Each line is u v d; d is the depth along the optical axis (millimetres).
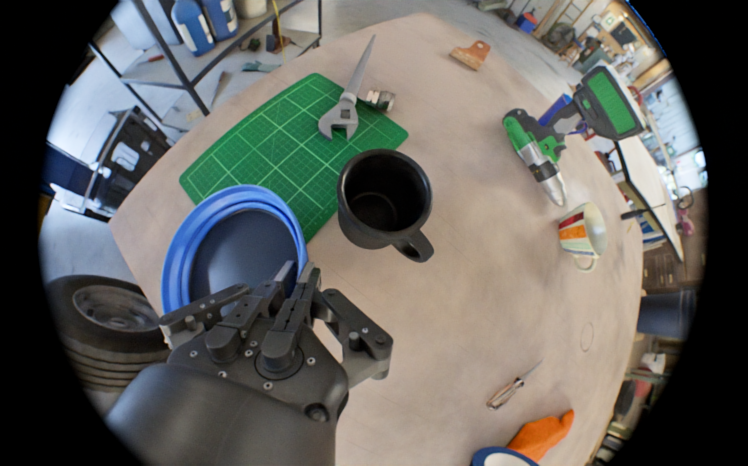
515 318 258
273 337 70
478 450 187
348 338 92
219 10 479
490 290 262
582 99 179
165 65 535
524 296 270
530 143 301
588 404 234
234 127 255
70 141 755
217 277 179
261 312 97
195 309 84
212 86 983
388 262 248
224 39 609
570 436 208
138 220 195
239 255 187
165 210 208
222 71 991
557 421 194
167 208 210
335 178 261
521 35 2742
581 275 309
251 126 260
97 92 922
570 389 239
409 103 326
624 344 296
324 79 307
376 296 235
